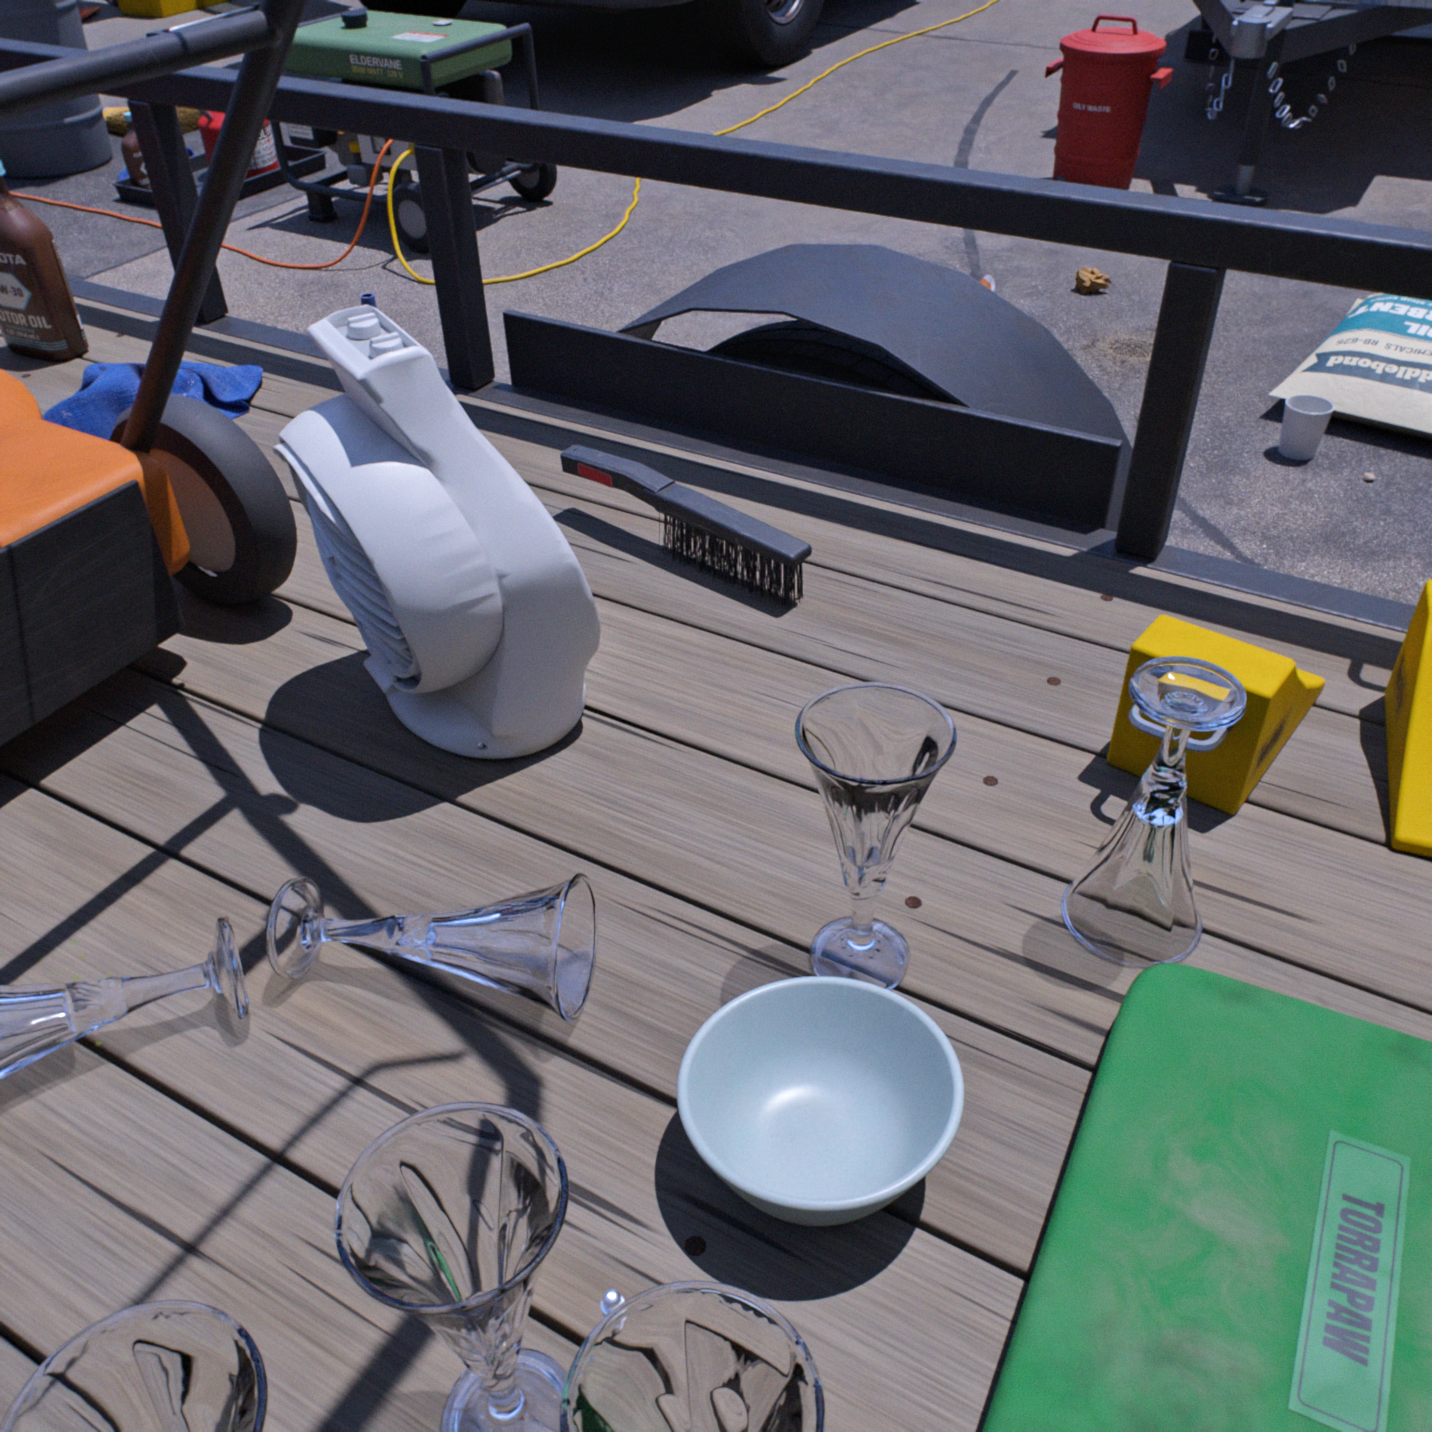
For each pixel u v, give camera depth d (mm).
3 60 1642
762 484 1340
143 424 994
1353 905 865
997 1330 648
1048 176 3942
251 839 939
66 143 4111
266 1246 691
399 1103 760
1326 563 2196
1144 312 3081
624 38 5643
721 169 1216
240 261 3497
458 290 1464
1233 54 3215
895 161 1157
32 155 4090
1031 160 4078
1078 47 3573
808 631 1130
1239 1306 622
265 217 3791
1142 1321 617
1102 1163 683
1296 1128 697
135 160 3860
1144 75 3591
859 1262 677
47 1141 745
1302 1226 653
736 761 1000
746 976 829
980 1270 672
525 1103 758
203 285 882
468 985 828
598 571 1214
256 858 923
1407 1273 633
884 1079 738
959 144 4236
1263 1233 651
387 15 3626
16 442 1024
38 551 927
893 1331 648
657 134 1245
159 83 1525
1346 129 4278
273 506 1087
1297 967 833
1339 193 3754
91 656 992
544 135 1295
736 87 4906
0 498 952
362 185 3629
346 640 1134
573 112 4665
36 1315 664
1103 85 3593
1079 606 1151
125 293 1820
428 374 848
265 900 898
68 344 1620
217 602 1187
